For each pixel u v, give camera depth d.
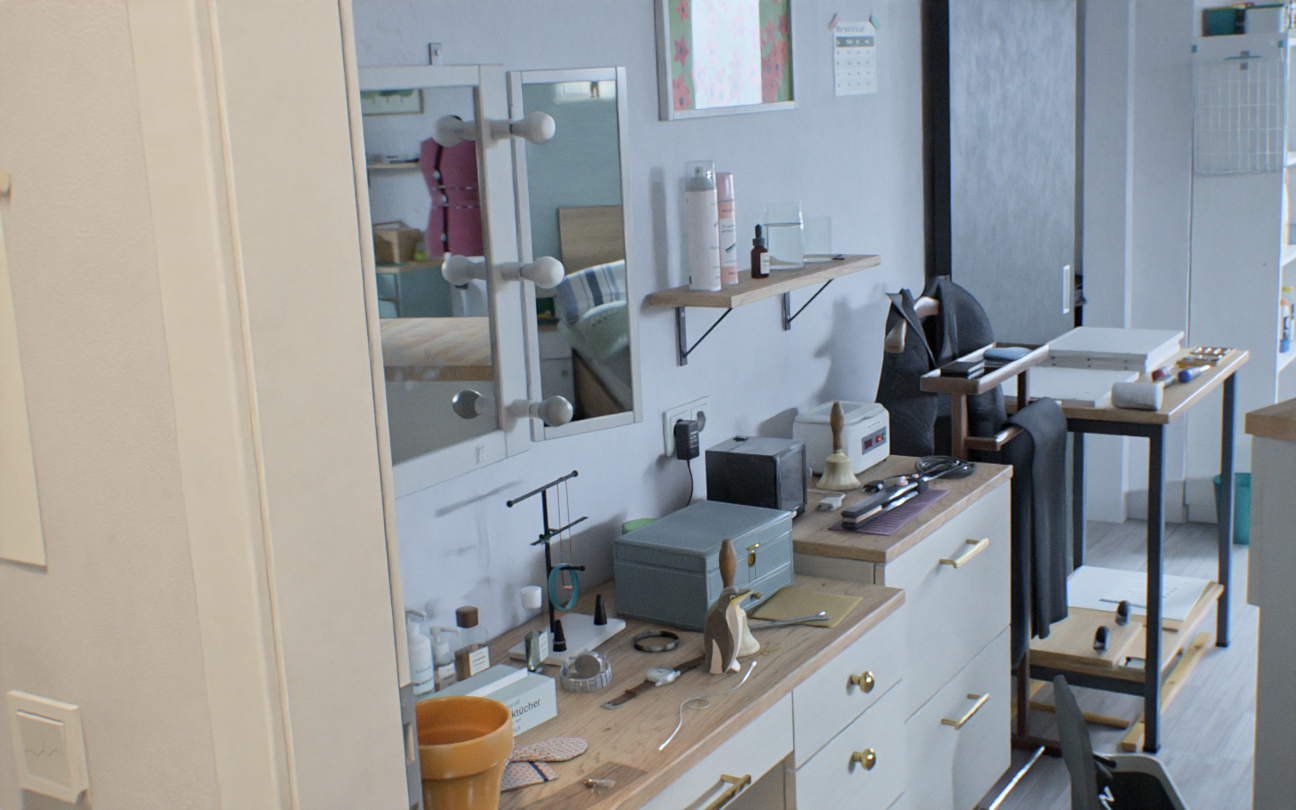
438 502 2.145
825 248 3.143
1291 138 5.368
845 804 2.267
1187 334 5.119
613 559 2.540
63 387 1.108
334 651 1.082
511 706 1.904
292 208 1.018
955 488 2.777
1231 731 3.582
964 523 2.731
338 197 1.054
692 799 1.870
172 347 1.013
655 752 1.846
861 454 2.884
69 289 1.082
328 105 1.040
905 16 3.410
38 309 1.105
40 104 1.058
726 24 2.720
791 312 3.032
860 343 3.323
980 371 3.080
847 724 2.254
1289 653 2.700
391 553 1.142
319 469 1.057
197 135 0.961
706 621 2.073
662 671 2.075
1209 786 3.314
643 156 2.534
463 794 1.604
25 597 1.184
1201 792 3.289
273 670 1.038
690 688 2.039
